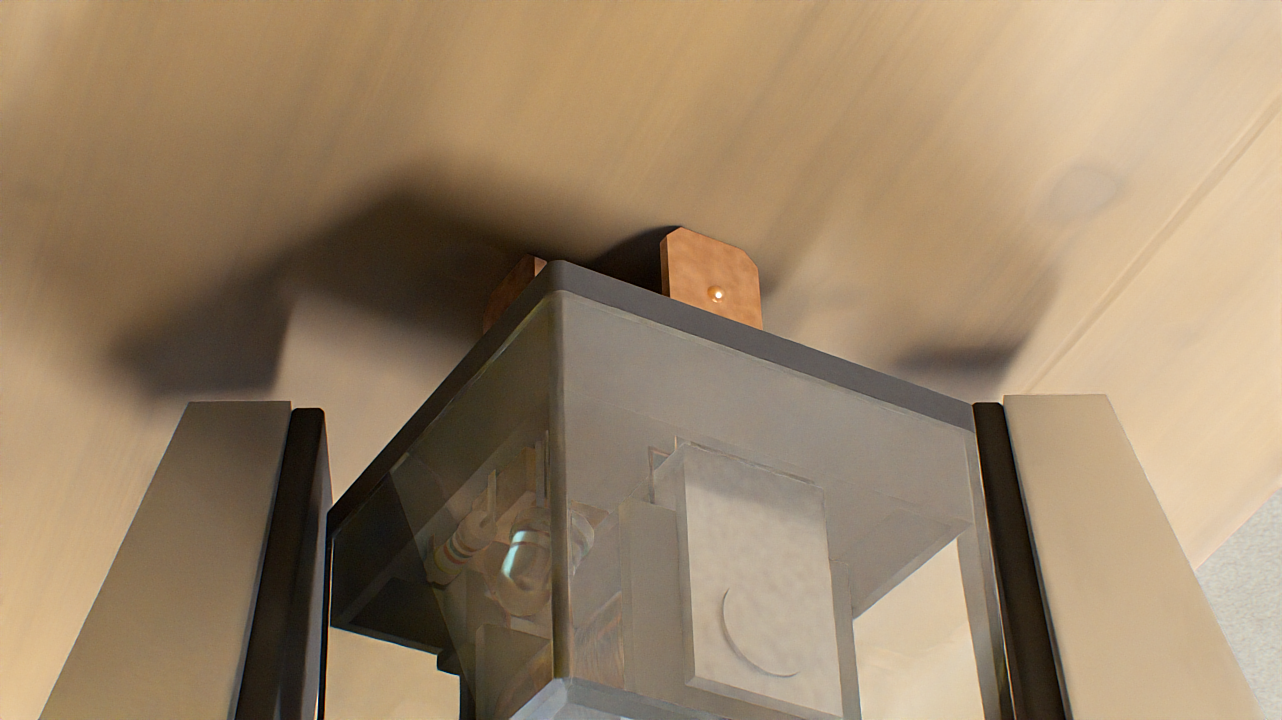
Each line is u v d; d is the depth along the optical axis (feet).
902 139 0.480
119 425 0.544
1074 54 0.464
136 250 0.499
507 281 0.506
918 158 0.485
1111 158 0.486
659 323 0.453
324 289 0.510
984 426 0.507
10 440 0.547
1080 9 0.455
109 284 0.507
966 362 0.536
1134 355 0.536
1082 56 0.464
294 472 0.498
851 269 0.510
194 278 0.506
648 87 0.467
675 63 0.462
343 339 0.523
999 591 0.474
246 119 0.471
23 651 0.615
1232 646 6.307
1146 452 0.564
